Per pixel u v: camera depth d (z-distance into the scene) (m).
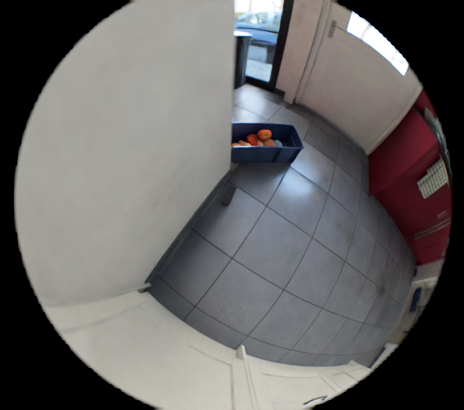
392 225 0.741
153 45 0.091
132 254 0.359
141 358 0.131
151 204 0.347
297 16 0.303
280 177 0.841
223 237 0.705
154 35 0.075
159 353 0.196
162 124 0.233
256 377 0.220
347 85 0.670
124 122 0.156
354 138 1.047
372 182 0.823
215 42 0.164
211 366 0.242
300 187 0.823
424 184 0.241
